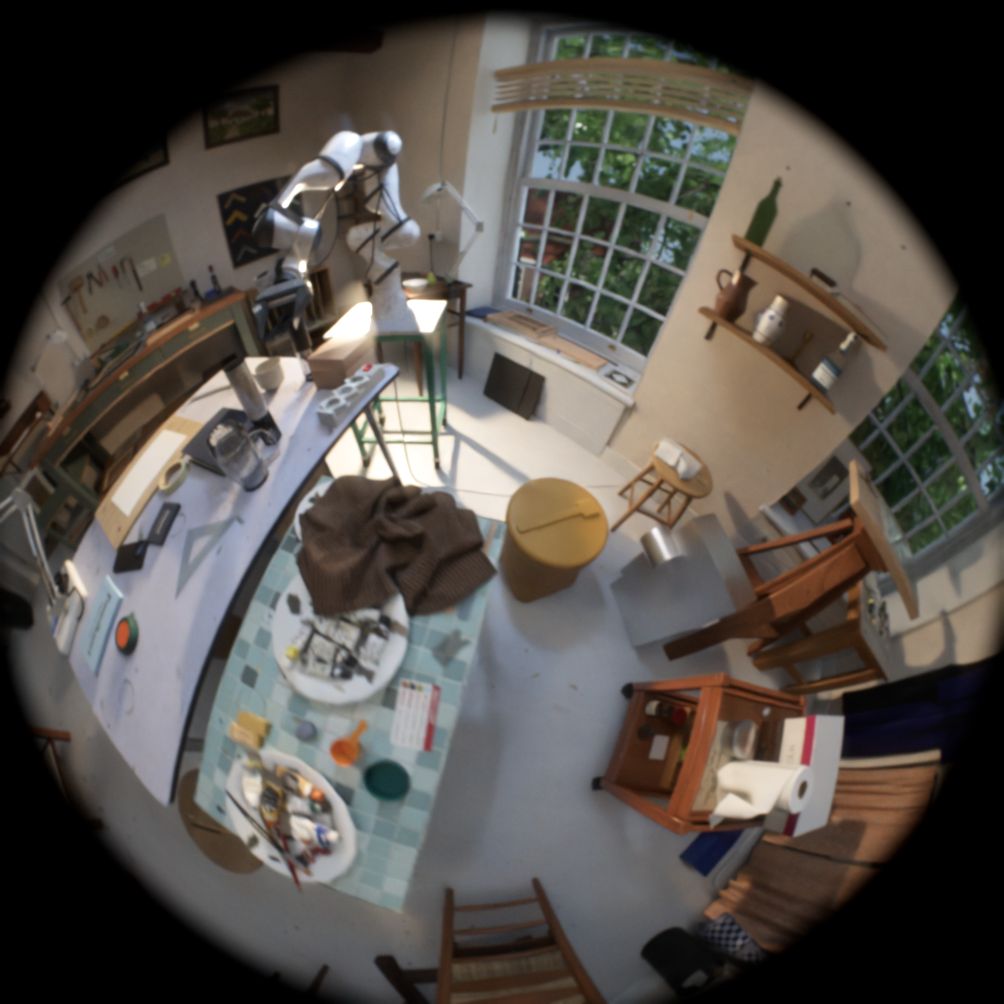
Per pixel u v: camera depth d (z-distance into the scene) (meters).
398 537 0.446
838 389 0.541
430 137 0.676
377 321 0.882
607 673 1.047
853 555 0.462
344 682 0.353
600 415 1.478
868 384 0.426
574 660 1.068
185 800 0.239
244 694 0.315
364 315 0.919
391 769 0.307
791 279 0.439
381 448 0.928
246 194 0.696
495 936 0.361
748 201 0.351
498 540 0.529
